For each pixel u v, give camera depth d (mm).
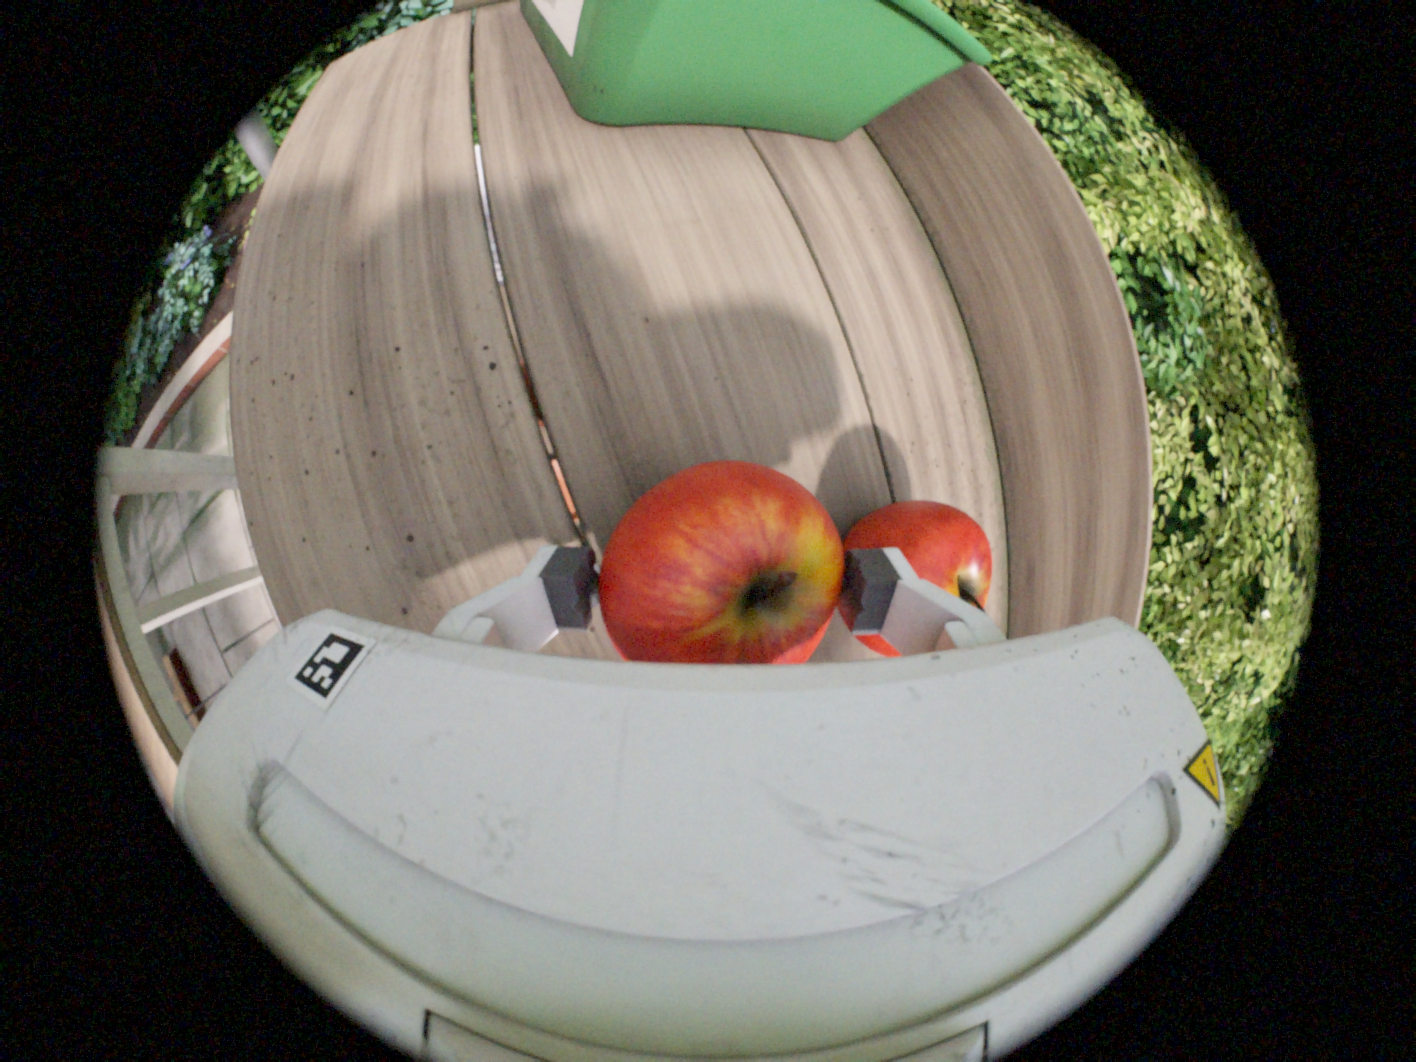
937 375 184
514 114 87
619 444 125
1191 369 371
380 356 90
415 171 77
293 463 78
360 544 93
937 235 174
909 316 174
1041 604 207
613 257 117
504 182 95
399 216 81
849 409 160
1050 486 180
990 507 215
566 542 121
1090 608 165
